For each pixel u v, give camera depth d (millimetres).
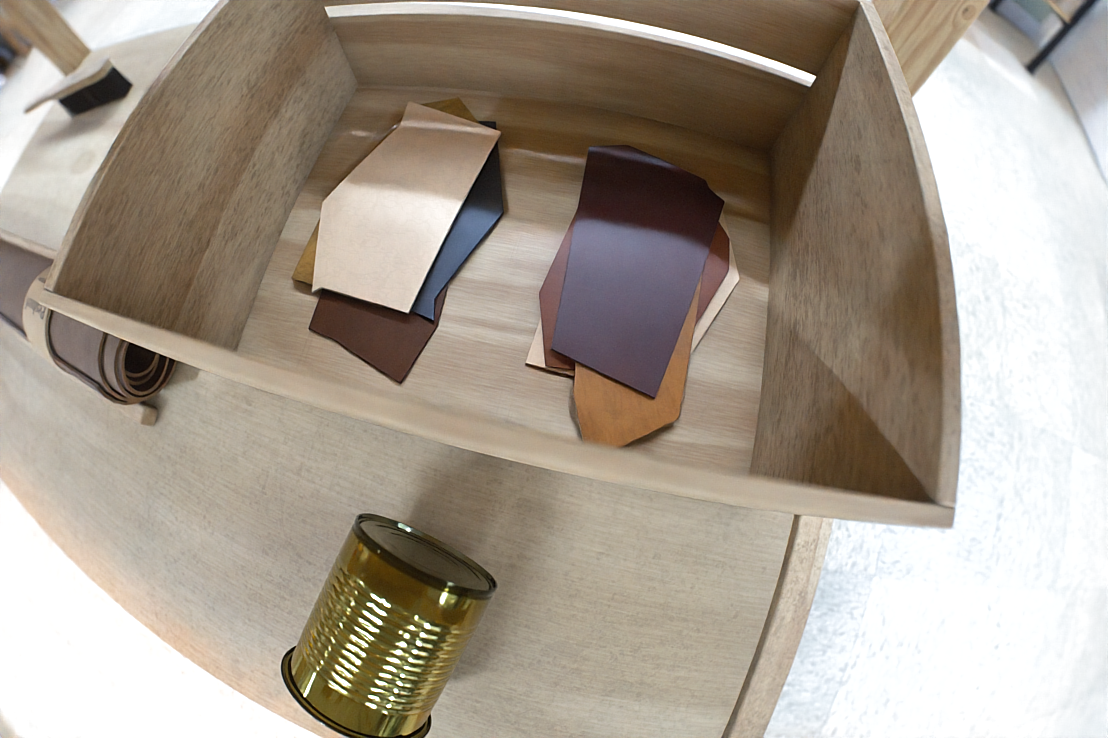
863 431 187
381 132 394
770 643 304
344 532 317
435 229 352
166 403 343
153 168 208
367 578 219
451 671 235
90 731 393
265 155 315
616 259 342
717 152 382
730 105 343
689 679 284
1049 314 555
